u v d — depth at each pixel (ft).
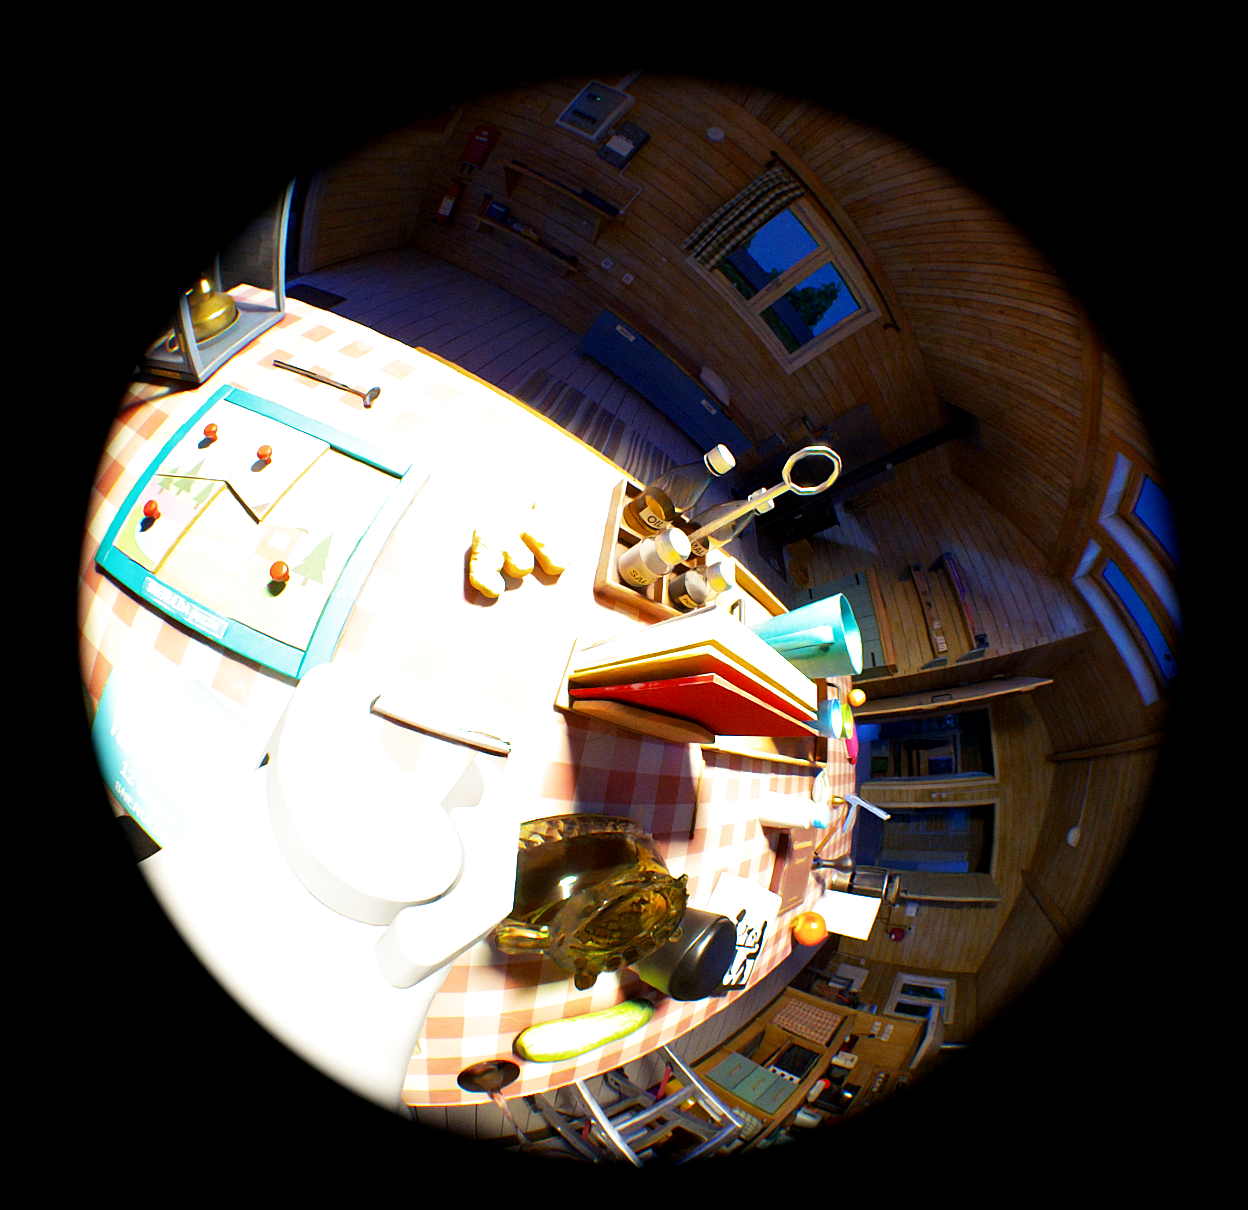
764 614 1.800
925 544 6.597
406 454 0.701
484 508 0.842
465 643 0.718
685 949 0.527
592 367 5.668
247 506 0.366
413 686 0.605
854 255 2.586
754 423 7.341
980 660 4.502
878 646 6.223
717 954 0.542
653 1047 0.504
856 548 8.719
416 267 3.051
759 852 1.241
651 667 0.575
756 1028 2.993
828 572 9.410
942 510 6.260
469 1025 0.299
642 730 0.914
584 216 3.007
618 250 3.744
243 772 0.207
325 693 0.192
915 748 11.508
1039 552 3.483
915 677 6.124
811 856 1.477
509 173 1.743
